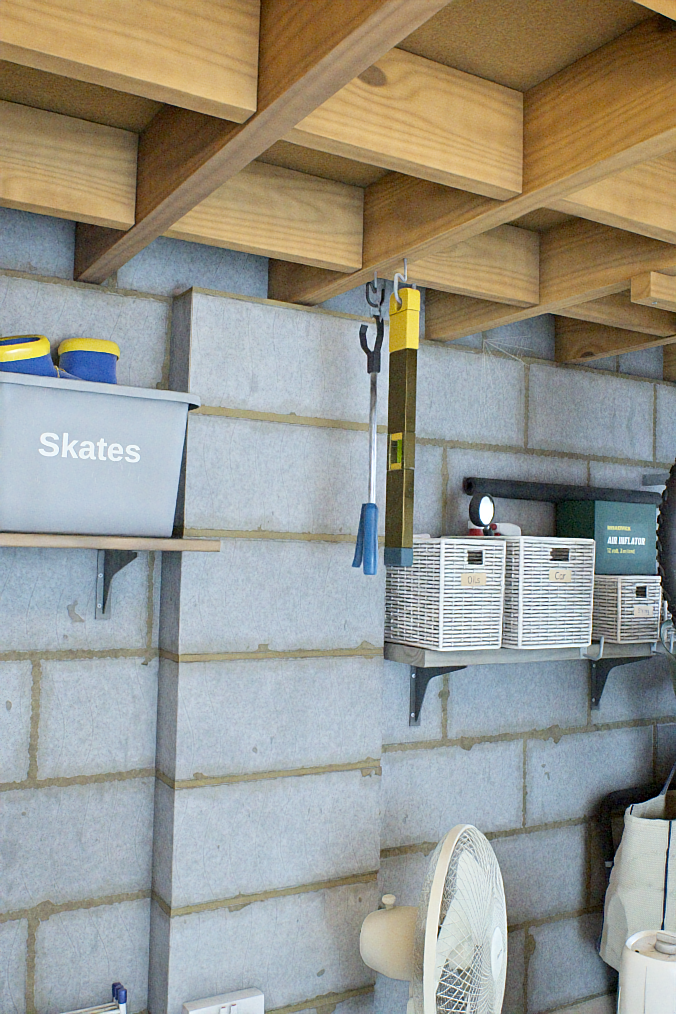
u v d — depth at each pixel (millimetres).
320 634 1805
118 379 1726
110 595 1700
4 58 927
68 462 1418
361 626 1852
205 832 1672
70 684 1663
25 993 1605
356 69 924
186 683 1663
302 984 1762
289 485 1783
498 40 1127
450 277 1685
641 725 2397
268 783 1738
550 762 2234
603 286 1650
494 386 2182
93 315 1706
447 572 1778
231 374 1730
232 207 1475
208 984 1666
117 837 1697
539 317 2301
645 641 2049
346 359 1857
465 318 1992
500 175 1225
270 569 1755
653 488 2446
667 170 1366
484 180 1210
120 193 1391
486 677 2143
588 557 1939
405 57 1152
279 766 1751
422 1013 1429
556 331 2321
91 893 1669
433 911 1359
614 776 2342
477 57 1168
